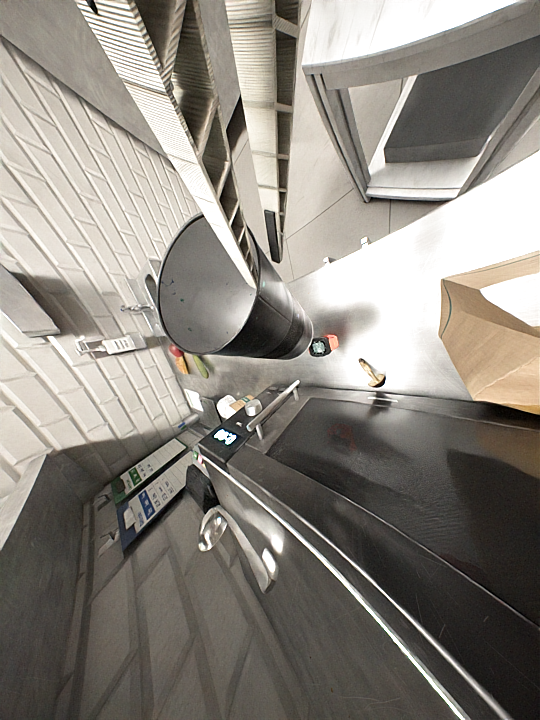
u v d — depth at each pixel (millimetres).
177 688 392
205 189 67
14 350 775
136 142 1137
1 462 761
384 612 139
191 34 53
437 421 256
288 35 70
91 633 495
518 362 118
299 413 353
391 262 274
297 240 1186
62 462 823
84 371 879
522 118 419
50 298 836
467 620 125
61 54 883
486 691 113
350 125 535
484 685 113
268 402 424
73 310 870
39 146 892
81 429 874
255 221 1335
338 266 318
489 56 570
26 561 463
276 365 516
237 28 69
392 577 137
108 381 936
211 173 70
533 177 207
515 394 129
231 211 77
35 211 846
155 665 419
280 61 76
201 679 388
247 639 398
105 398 925
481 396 132
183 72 59
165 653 424
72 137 959
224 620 422
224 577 470
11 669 380
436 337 274
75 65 902
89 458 891
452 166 679
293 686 356
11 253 797
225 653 395
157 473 880
